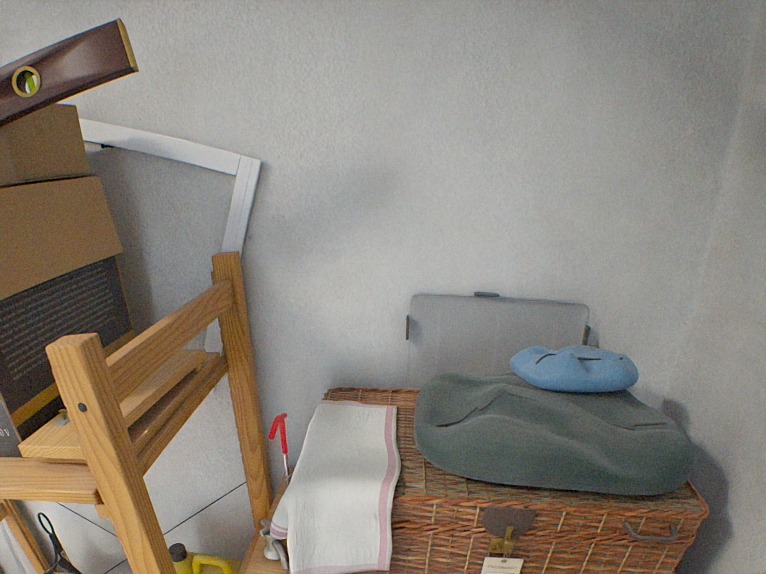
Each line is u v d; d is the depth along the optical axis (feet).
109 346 2.454
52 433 1.832
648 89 1.709
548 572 2.147
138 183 2.390
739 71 1.529
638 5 1.479
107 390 1.450
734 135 1.717
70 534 4.513
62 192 1.865
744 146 1.693
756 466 1.864
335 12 1.749
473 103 1.929
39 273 1.786
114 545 4.495
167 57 1.940
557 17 1.598
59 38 1.877
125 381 1.615
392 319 2.737
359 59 1.876
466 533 2.042
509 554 2.090
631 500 1.897
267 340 2.939
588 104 1.826
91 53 1.312
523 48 1.724
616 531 1.926
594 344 2.610
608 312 2.472
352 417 2.555
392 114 2.024
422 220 2.350
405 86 1.931
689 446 1.730
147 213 2.504
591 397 2.077
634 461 1.780
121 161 2.312
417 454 2.249
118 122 2.172
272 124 2.123
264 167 2.273
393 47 1.822
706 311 2.210
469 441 1.880
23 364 1.842
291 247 2.546
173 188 2.397
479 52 1.775
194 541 4.254
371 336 2.825
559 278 2.408
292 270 2.632
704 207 1.984
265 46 1.880
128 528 1.765
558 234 2.260
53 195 1.813
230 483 3.752
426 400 2.259
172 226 2.542
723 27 1.426
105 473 1.599
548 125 1.927
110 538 4.438
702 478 2.308
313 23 1.791
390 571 2.276
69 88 1.371
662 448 1.732
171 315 1.982
